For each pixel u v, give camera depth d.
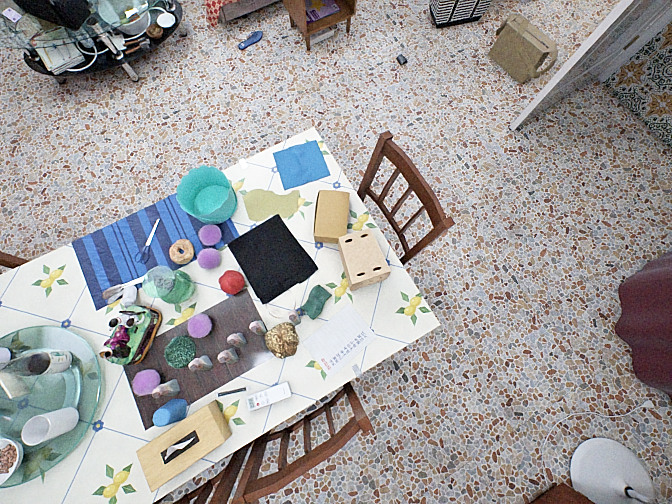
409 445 1.635
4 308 1.097
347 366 1.041
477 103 2.234
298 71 2.315
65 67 2.057
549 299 1.846
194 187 1.175
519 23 2.116
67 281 1.123
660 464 1.617
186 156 2.117
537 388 1.711
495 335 1.789
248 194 1.215
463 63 2.333
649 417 1.675
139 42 2.139
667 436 1.651
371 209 2.008
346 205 1.124
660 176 2.067
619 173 2.075
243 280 1.085
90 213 2.003
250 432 0.987
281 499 1.571
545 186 2.051
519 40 2.104
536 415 1.675
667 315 1.553
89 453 0.974
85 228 1.974
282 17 2.460
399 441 1.641
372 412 1.680
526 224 1.977
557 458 1.621
